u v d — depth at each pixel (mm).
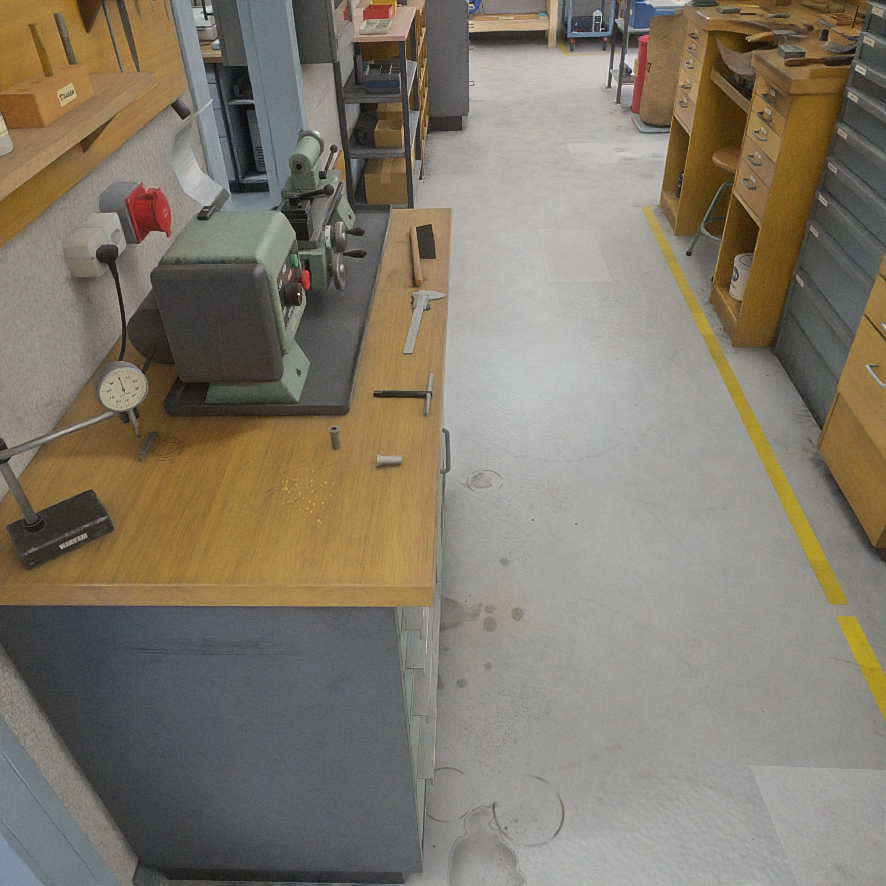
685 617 1934
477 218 4061
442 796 1588
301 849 1349
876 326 1977
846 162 2326
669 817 1540
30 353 1098
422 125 4717
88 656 1004
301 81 2803
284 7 2581
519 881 1453
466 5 4843
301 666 1003
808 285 2556
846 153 2326
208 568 911
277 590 892
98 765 1184
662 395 2711
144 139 1485
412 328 1346
